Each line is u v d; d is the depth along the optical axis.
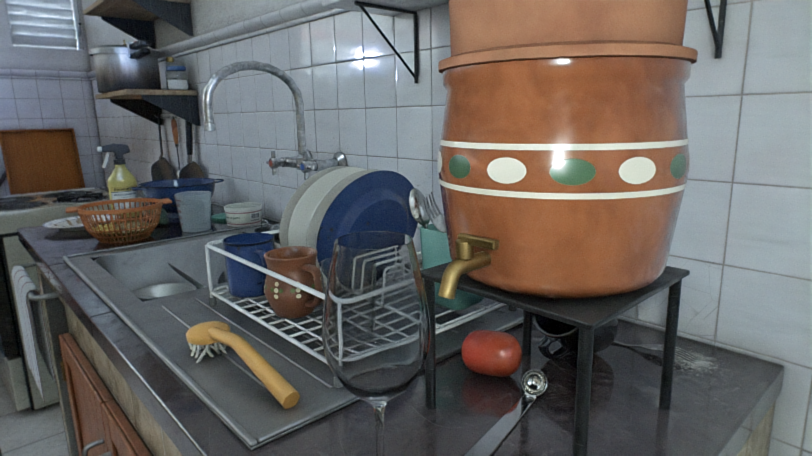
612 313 0.418
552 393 0.591
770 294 0.649
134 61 1.914
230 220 1.527
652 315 0.766
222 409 0.555
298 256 0.791
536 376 0.598
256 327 0.783
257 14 1.509
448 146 0.471
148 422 0.783
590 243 0.413
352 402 0.577
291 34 1.377
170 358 0.675
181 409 0.571
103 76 1.905
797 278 0.627
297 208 0.869
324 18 1.256
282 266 0.725
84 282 1.027
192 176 1.936
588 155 0.394
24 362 2.105
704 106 0.672
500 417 0.546
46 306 1.579
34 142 2.910
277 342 0.730
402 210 0.888
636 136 0.398
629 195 0.403
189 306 0.876
